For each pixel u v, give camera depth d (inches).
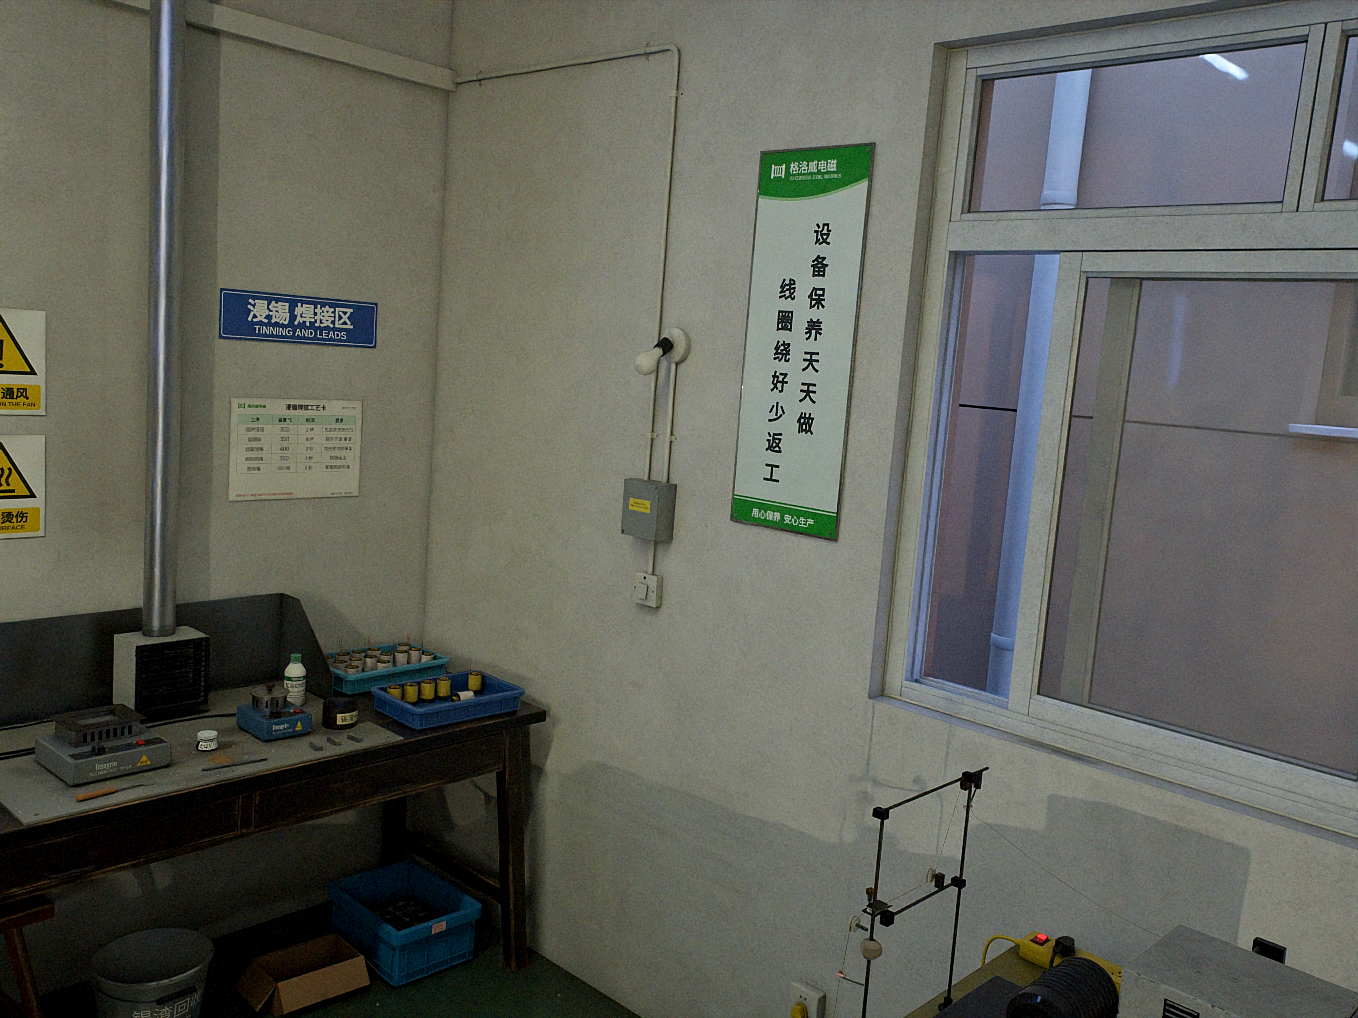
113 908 131.62
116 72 119.64
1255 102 146.23
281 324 135.63
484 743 132.01
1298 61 142.90
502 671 145.17
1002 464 170.90
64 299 119.02
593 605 133.37
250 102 129.75
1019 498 163.88
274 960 131.77
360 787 120.92
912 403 106.45
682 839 125.33
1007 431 170.15
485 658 147.39
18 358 116.64
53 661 121.14
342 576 146.24
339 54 134.74
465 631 150.00
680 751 125.00
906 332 104.44
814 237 110.03
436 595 153.97
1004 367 170.07
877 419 106.43
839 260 108.22
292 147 133.87
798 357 111.86
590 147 130.55
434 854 148.01
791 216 111.75
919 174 102.51
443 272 149.97
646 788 128.74
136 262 123.45
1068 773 95.51
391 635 152.71
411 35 142.73
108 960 119.54
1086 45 94.53
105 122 119.52
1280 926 85.26
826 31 108.54
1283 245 85.28
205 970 118.36
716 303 118.95
